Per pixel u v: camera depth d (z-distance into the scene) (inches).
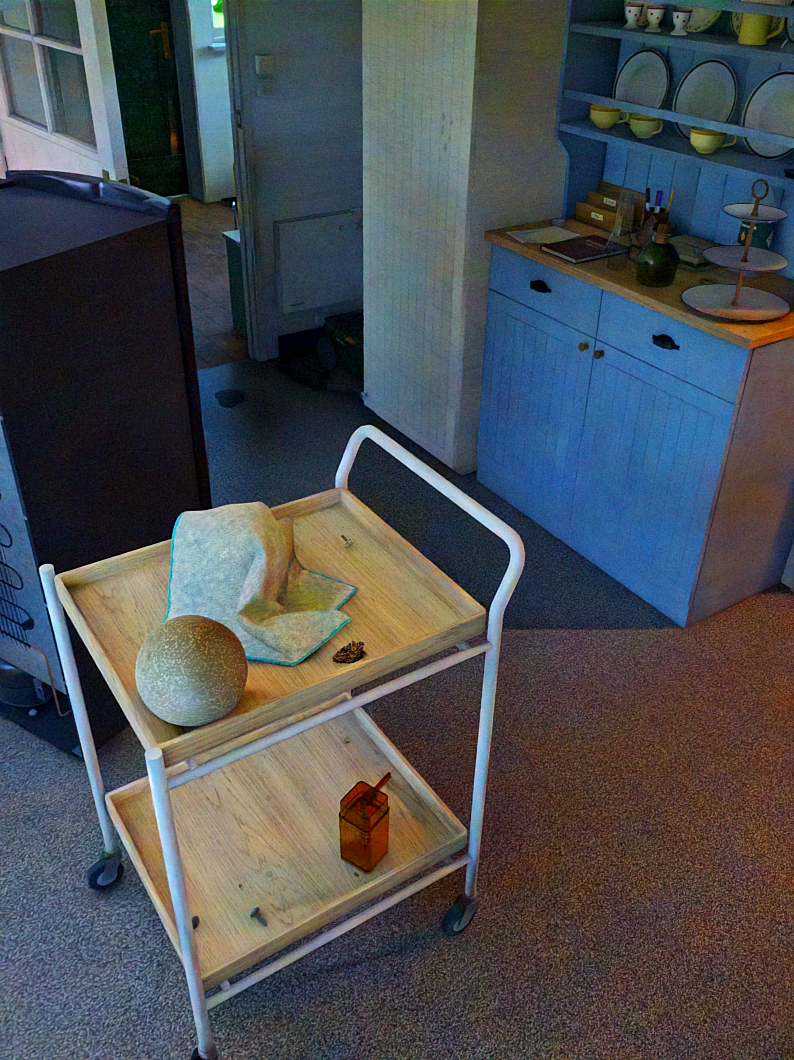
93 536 76.94
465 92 104.99
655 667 99.66
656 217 107.41
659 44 94.95
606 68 109.52
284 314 163.14
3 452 68.09
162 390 78.42
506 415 120.81
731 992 69.80
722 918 74.92
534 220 117.38
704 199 105.38
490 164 109.74
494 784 86.01
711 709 94.54
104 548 78.46
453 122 108.27
